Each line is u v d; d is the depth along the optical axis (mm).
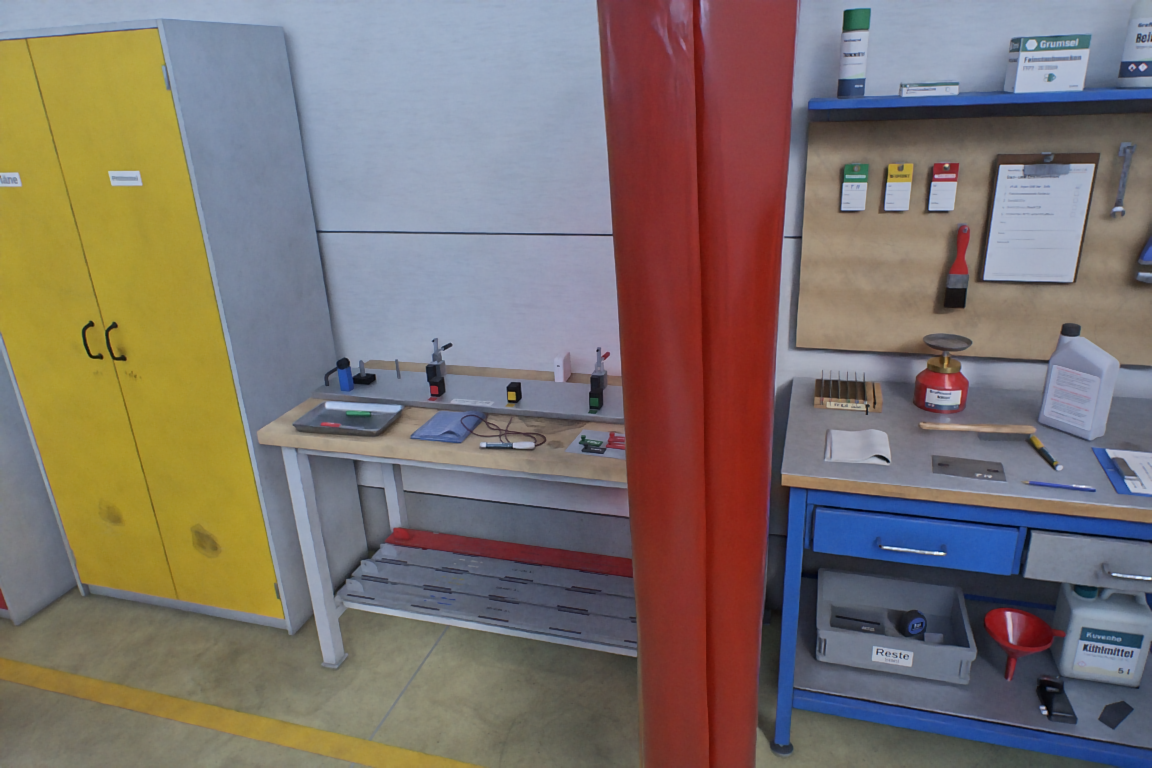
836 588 2408
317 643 2682
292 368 2625
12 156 2333
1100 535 1884
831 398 2150
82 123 2216
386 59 2443
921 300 2194
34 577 2892
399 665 2562
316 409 2322
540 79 2327
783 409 2470
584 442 2063
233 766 2208
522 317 2623
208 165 2209
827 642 2163
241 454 2491
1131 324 2062
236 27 2278
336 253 2747
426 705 2392
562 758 2183
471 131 2446
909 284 2188
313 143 2621
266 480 2536
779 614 2716
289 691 2474
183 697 2470
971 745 2162
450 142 2479
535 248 2522
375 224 2661
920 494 1753
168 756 2252
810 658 2217
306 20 2475
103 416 2614
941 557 1810
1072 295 2078
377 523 3139
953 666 2084
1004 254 2070
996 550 1766
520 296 2598
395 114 2499
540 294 2574
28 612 2879
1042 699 2017
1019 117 1970
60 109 2221
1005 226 2046
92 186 2285
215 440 2503
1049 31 1924
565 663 2536
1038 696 2045
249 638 2723
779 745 2175
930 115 2063
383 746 2249
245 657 2632
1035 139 1977
